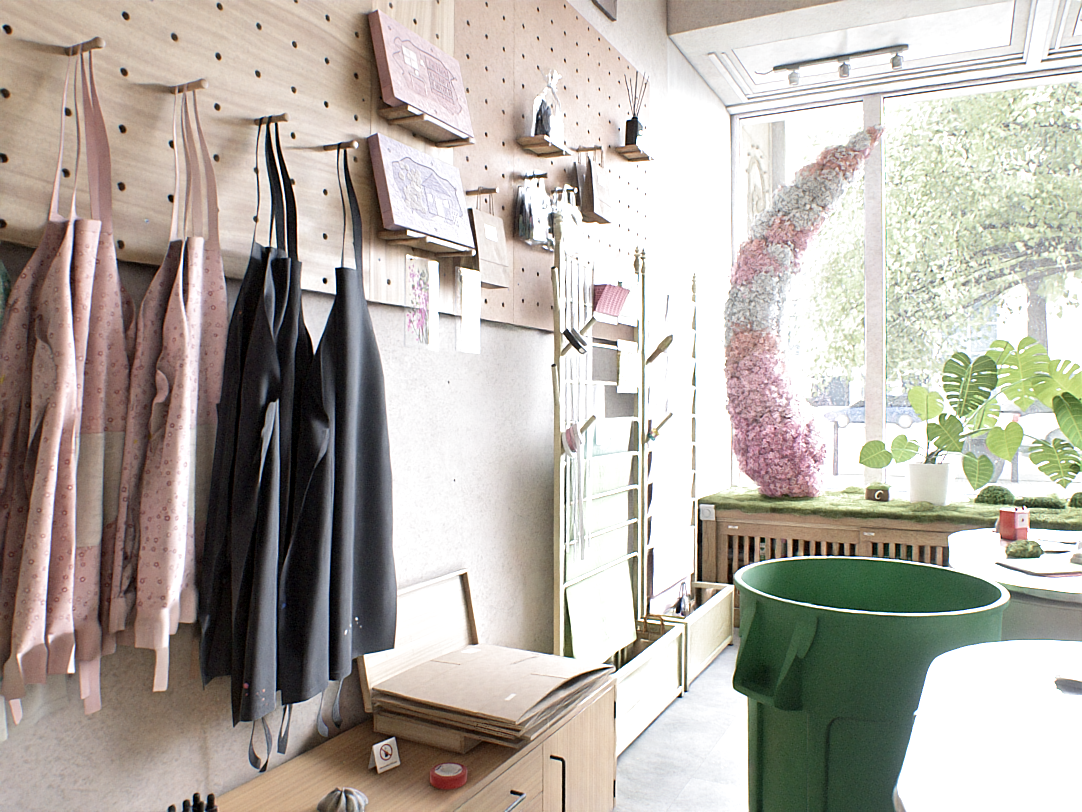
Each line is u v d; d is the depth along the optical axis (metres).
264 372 1.531
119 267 1.434
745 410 4.463
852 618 1.642
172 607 1.380
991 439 3.994
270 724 1.759
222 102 1.586
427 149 2.202
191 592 1.451
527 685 1.879
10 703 1.182
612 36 3.444
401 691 1.916
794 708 1.713
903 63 4.362
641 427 3.416
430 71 2.116
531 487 2.823
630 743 2.833
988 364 4.113
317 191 1.829
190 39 1.514
